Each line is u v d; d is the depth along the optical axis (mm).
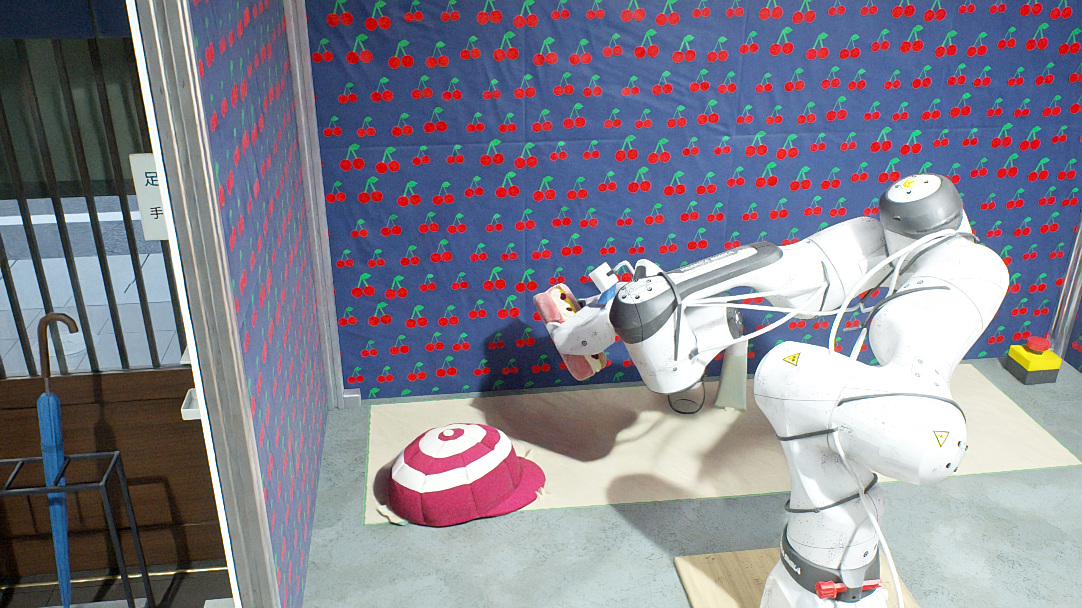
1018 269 1846
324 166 1562
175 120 692
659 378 1323
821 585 1111
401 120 1547
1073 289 1849
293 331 1334
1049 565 1359
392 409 1731
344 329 1696
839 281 1309
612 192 1655
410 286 1678
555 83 1557
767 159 1669
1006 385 1828
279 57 1344
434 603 1281
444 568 1345
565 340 1444
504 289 1706
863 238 1316
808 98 1631
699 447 1626
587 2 1508
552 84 1557
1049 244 1831
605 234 1688
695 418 1710
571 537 1408
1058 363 1817
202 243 735
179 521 2465
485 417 1709
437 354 1745
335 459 1587
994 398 1782
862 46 1604
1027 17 1624
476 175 1606
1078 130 1732
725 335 1338
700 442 1640
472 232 1650
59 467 2074
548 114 1578
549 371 1795
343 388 1742
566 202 1651
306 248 1538
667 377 1318
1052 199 1788
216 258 735
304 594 1295
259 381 1044
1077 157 1756
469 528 1426
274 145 1251
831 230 1340
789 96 1624
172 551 2489
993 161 1735
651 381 1336
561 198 1646
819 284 1294
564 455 1601
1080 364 1874
